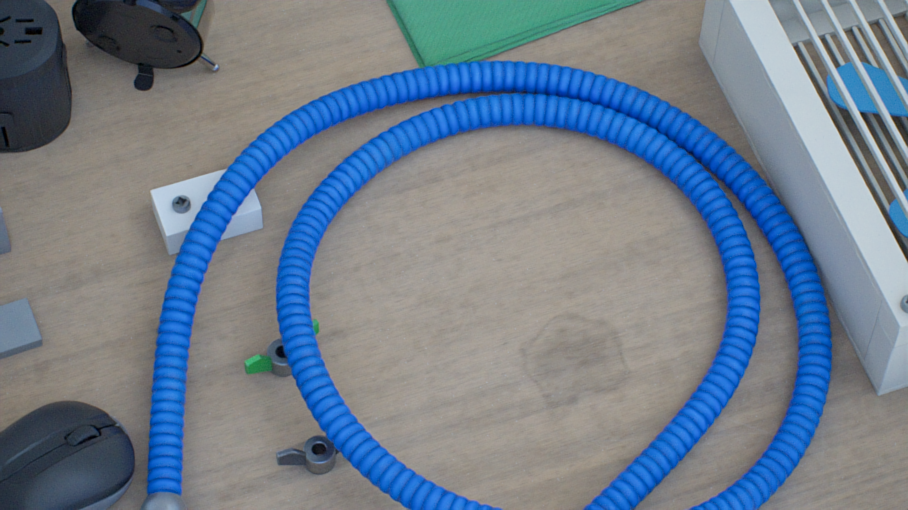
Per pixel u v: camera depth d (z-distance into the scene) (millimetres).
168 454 1169
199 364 1216
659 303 1238
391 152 1266
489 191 1271
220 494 1179
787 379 1217
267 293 1237
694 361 1221
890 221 1265
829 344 1213
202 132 1287
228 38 1318
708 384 1197
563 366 1219
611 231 1260
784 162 1246
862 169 1281
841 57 1315
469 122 1279
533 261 1250
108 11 1252
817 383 1198
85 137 1284
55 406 1177
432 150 1283
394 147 1266
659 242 1257
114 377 1211
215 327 1226
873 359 1204
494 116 1280
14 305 1224
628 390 1212
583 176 1277
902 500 1184
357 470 1187
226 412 1202
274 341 1209
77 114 1291
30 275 1240
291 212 1262
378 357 1219
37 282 1238
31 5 1245
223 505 1176
